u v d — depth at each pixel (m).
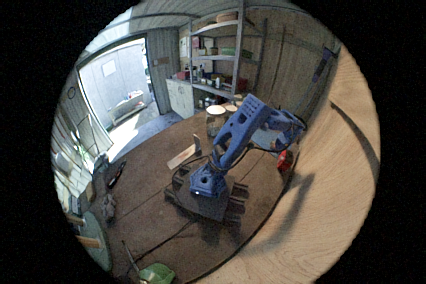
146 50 0.918
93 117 0.822
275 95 0.807
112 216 0.163
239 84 0.851
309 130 0.449
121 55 0.987
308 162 0.258
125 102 1.867
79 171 0.511
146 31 0.548
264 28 0.359
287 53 0.436
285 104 0.777
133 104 2.345
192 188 0.199
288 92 0.682
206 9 0.347
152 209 0.239
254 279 0.052
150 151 0.389
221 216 0.227
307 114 0.639
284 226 0.144
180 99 1.573
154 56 1.115
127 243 0.132
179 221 0.229
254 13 0.255
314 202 0.111
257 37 0.492
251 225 0.227
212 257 0.162
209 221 0.237
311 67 0.359
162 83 1.671
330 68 0.203
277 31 0.309
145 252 0.140
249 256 0.133
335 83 0.116
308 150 0.318
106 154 1.129
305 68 0.410
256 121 0.141
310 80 0.443
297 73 0.500
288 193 0.264
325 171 0.130
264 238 0.165
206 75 1.087
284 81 0.646
